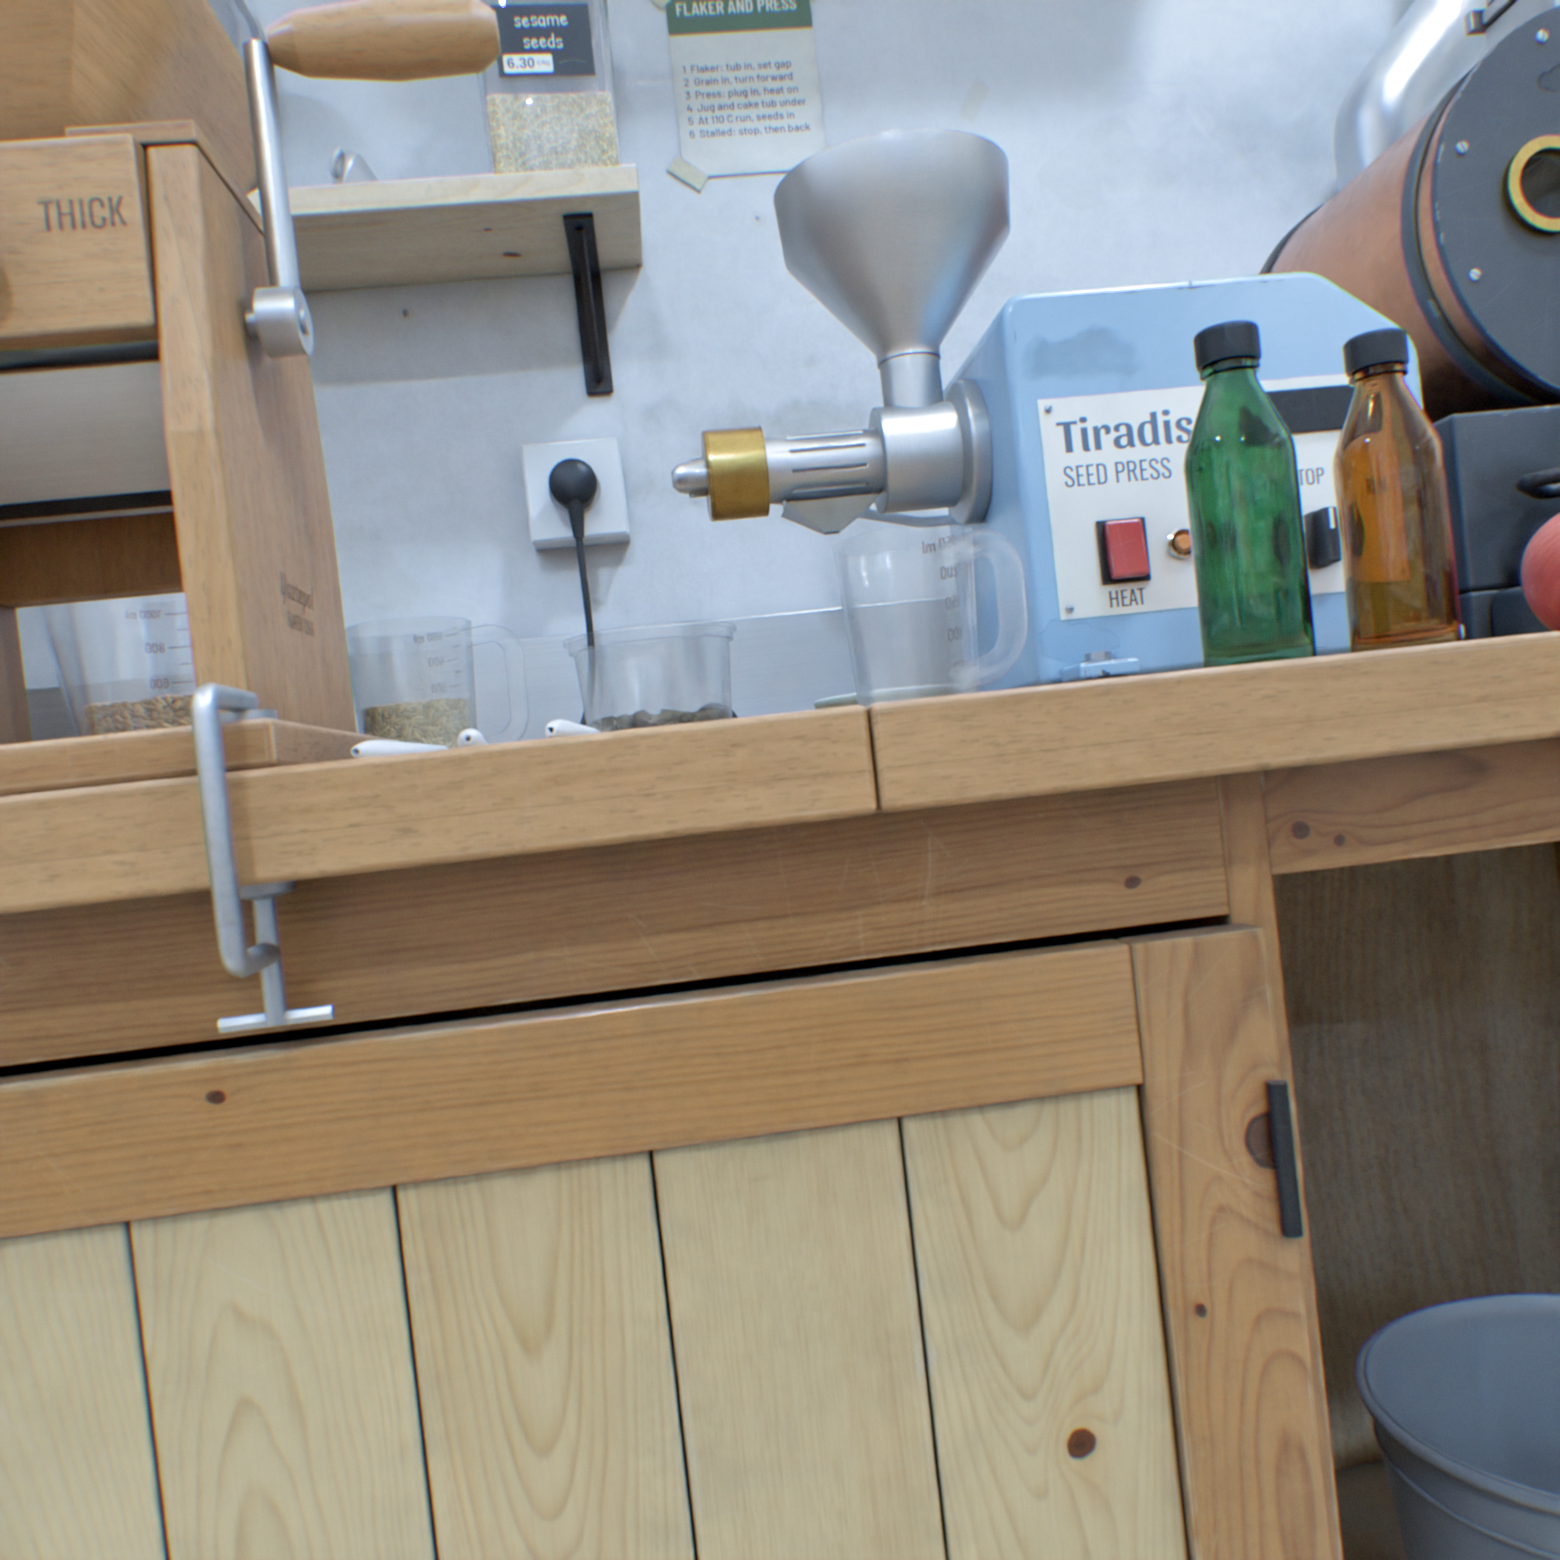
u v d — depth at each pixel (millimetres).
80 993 488
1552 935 1223
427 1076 480
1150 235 1194
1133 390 767
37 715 1097
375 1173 478
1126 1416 511
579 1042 485
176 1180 472
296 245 1031
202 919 492
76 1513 476
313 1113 476
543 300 1146
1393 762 535
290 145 1126
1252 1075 508
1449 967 1214
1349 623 781
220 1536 480
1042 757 474
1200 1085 506
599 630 1153
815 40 1166
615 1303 493
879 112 1171
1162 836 525
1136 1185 511
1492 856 1217
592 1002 1143
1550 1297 924
